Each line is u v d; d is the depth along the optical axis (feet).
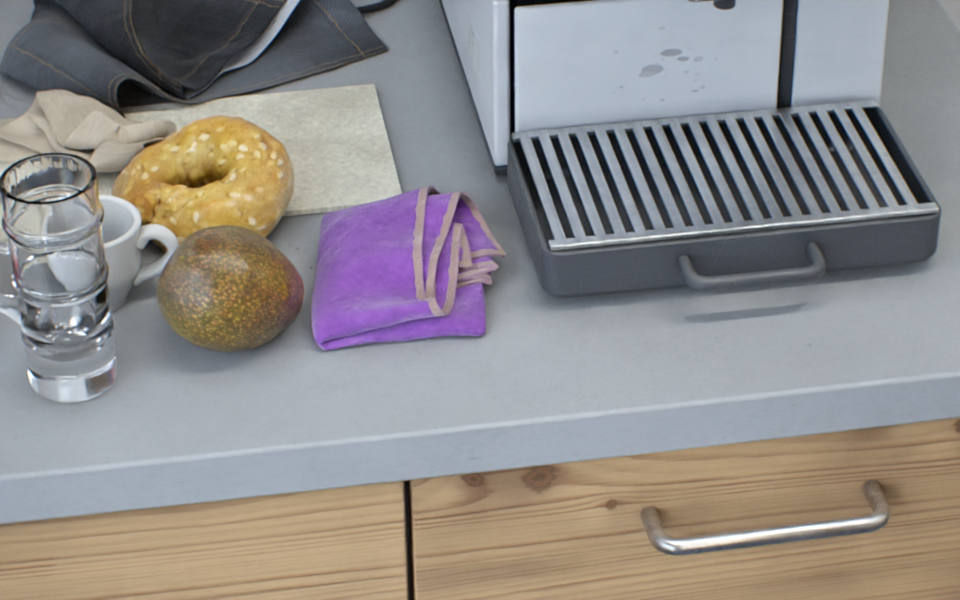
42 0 5.799
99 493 4.416
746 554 4.879
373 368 4.623
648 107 5.073
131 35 5.440
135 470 4.400
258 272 4.529
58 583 4.629
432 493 4.652
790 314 4.756
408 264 4.748
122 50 5.485
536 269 4.799
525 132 5.035
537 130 5.041
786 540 4.700
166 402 4.540
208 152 5.005
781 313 4.759
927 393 4.606
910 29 5.722
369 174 5.174
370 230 4.825
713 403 4.533
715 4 4.718
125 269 4.706
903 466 4.813
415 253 4.758
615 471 4.695
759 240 4.740
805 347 4.665
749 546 4.695
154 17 5.720
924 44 5.661
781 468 4.762
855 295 4.808
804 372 4.598
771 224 4.738
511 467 4.541
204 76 5.487
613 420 4.516
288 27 5.736
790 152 4.961
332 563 4.712
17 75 5.511
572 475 4.683
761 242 4.744
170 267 4.538
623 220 4.959
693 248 4.725
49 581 4.623
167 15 5.712
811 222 4.748
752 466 4.746
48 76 5.443
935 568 4.992
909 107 5.418
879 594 5.008
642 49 4.990
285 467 4.452
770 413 4.569
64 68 5.406
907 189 4.839
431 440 4.472
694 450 4.698
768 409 4.563
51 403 4.541
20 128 5.326
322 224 4.928
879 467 4.804
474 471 4.532
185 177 5.006
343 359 4.648
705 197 4.820
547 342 4.687
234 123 5.013
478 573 4.789
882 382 4.575
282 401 4.540
